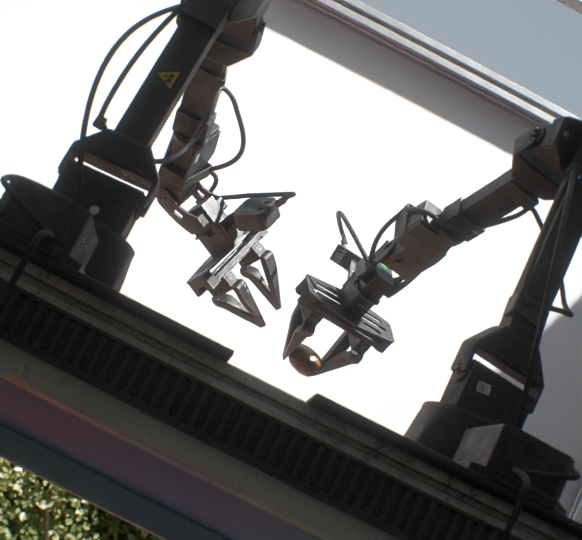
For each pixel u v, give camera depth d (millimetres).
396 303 2506
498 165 2599
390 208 2544
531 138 1582
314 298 1814
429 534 1217
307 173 2533
